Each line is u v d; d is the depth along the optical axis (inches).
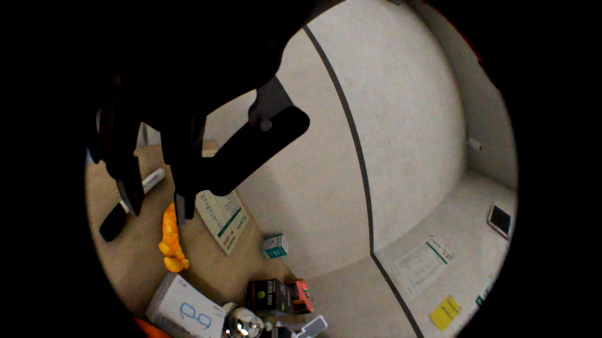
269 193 14.86
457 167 17.41
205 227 6.81
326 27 8.65
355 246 18.89
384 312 8.89
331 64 10.86
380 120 13.25
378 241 19.35
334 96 12.17
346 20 7.87
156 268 2.01
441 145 14.97
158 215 3.45
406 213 18.25
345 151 14.13
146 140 10.09
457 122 13.51
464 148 16.04
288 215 15.91
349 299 13.75
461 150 16.05
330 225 16.94
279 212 15.69
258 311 5.63
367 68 11.02
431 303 5.03
